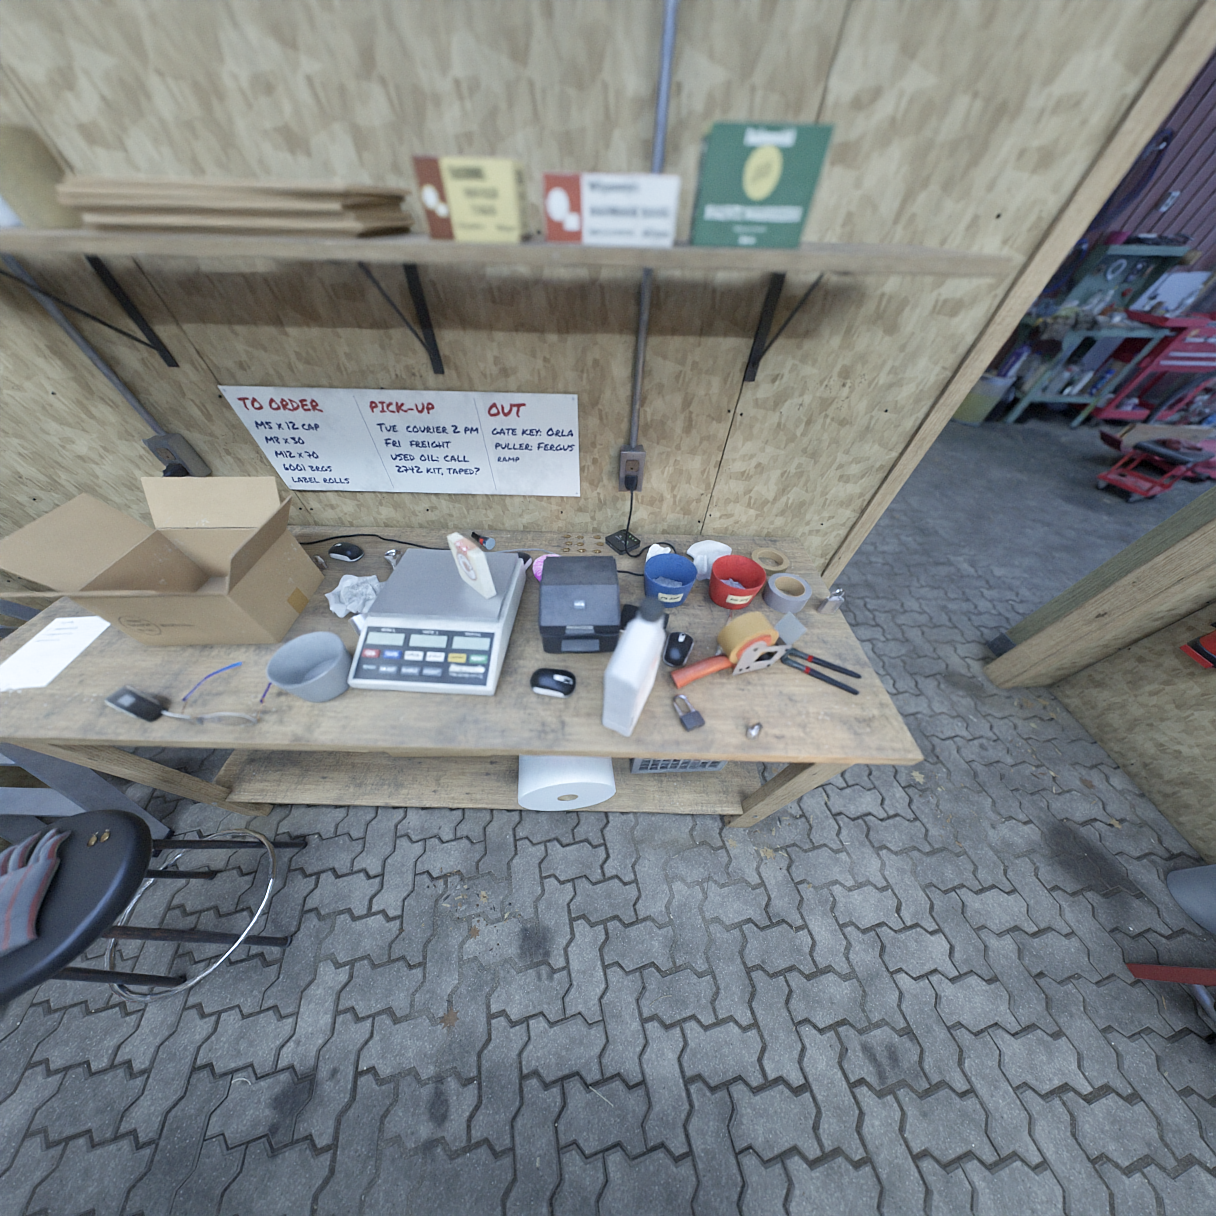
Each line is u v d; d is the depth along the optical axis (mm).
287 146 576
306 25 497
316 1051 998
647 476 991
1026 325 3846
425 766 1294
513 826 1368
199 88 537
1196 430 3145
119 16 495
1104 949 1163
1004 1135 924
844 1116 940
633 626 574
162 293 716
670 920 1193
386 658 738
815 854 1321
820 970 1122
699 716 706
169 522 835
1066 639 1534
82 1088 949
